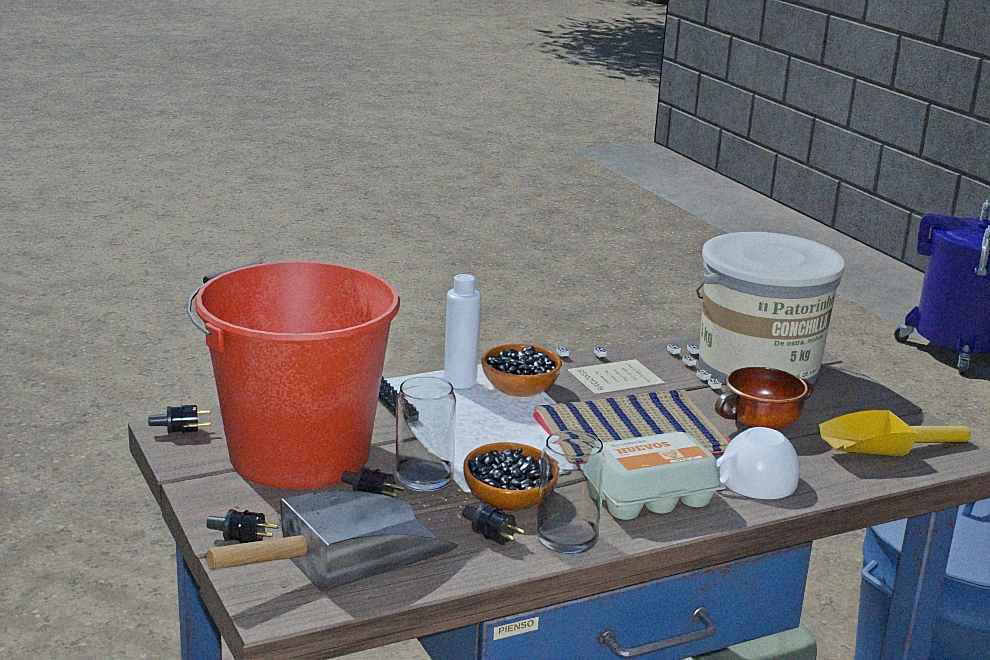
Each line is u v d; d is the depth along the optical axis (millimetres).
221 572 1574
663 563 1677
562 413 1950
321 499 1625
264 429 1712
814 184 5462
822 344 2098
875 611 2393
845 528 1801
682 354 2207
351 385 1708
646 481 1700
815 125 5409
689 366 2165
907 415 2039
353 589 1555
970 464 1905
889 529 2327
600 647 1743
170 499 1718
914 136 4927
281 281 1859
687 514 1744
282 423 1702
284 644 1472
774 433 1823
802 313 2034
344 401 1713
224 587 1547
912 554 1979
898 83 4964
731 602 1819
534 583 1596
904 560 1996
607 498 1719
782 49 5528
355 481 1725
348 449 1758
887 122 5042
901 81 4949
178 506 1703
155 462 1802
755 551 1742
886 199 5108
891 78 4995
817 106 5383
